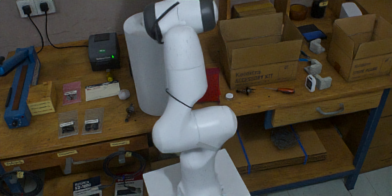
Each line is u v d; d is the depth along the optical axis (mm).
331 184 2304
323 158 2164
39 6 1873
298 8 2177
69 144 1490
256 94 1658
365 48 1571
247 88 1642
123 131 1520
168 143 1039
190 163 1138
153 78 1444
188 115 1032
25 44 2027
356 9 1823
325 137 2319
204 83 1029
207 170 1155
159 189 1345
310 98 1622
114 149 1594
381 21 1716
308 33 1993
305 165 2162
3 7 1869
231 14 2182
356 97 1709
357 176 2187
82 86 1756
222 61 1773
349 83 1687
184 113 1021
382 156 2283
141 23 1420
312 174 2112
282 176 2111
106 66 1820
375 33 1765
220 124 1058
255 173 2134
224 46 1620
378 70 1691
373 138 2136
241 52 1556
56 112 1626
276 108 1612
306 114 1710
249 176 2120
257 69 1641
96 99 1680
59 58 1943
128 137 1577
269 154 2140
